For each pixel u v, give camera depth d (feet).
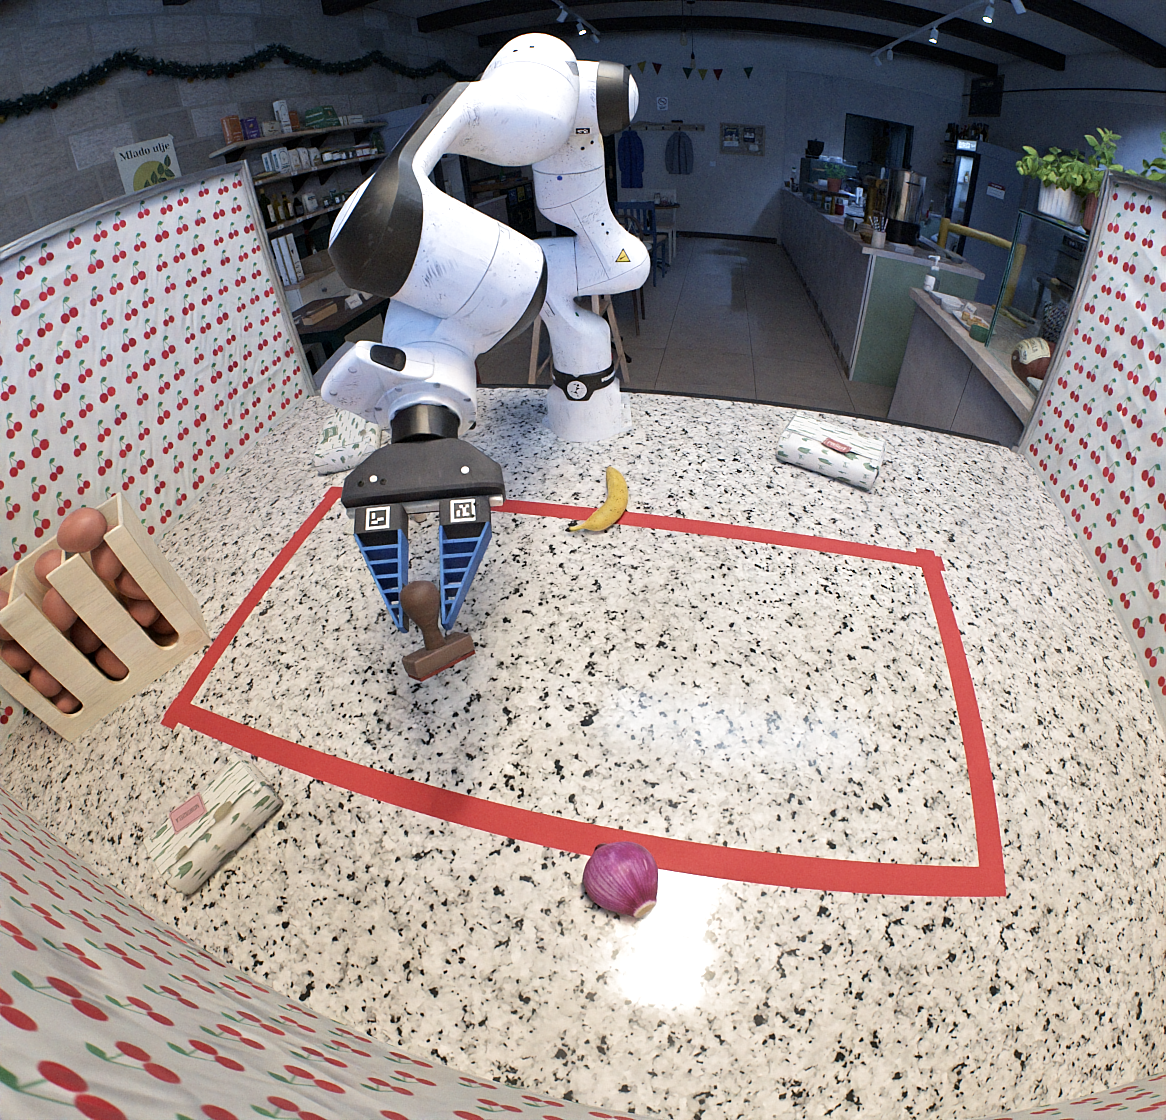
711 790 1.756
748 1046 1.158
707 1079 1.104
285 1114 0.485
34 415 1.983
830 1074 1.050
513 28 13.273
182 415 3.077
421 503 1.305
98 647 2.074
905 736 1.795
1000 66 9.176
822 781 1.725
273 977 1.343
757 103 16.002
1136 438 1.843
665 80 16.184
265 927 1.465
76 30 2.951
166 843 1.491
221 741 1.997
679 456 3.163
